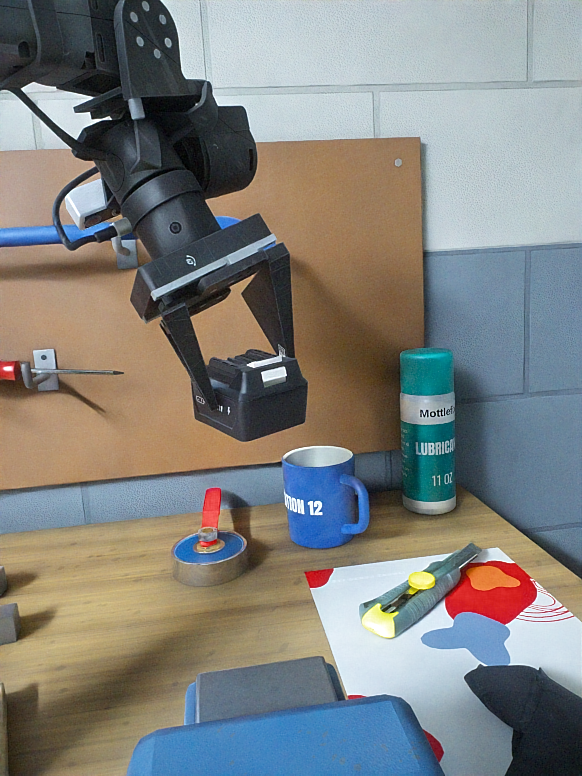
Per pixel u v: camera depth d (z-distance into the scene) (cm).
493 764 35.2
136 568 63.0
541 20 73.5
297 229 72.3
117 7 37.2
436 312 78.0
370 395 77.3
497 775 34.4
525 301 79.5
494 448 82.6
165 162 40.9
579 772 32.6
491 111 74.5
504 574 56.9
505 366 80.7
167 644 49.2
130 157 40.4
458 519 70.1
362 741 18.5
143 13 38.0
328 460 70.2
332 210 72.5
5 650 49.8
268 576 59.5
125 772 36.4
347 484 62.5
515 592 53.6
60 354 71.0
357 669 44.5
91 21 36.3
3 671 47.0
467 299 78.3
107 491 76.0
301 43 70.1
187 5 67.7
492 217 76.9
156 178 40.2
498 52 73.4
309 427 76.9
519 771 33.0
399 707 20.0
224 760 18.1
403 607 49.5
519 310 79.6
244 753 18.3
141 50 38.1
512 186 76.5
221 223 64.9
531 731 34.6
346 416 77.3
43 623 53.5
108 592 58.3
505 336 79.9
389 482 81.2
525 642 46.4
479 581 55.9
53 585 60.4
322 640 48.4
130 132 40.4
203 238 40.3
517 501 84.5
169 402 73.8
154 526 73.8
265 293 44.6
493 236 77.3
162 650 48.4
